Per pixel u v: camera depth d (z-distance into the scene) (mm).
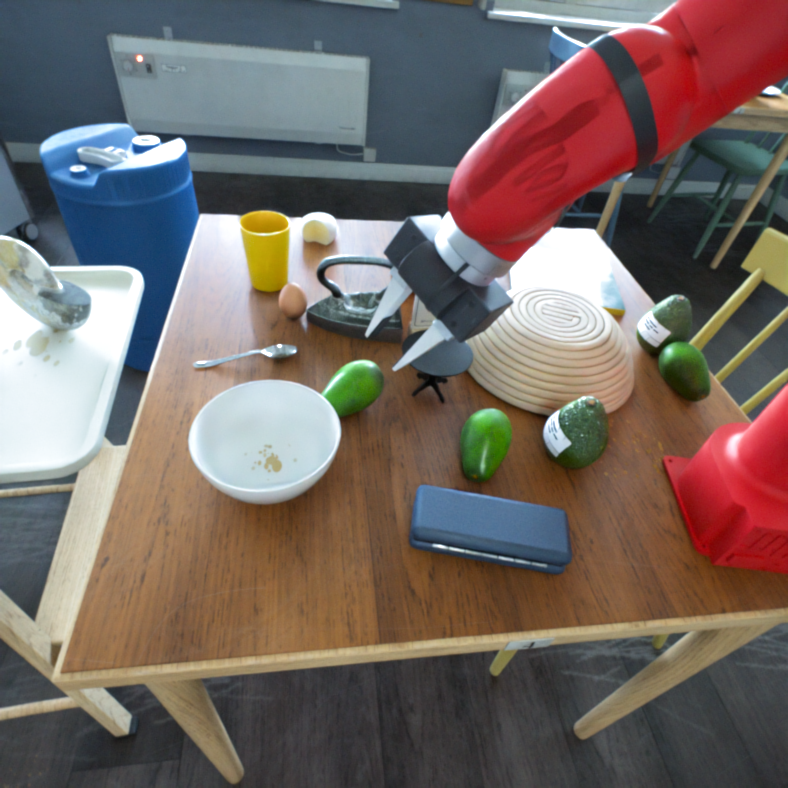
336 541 502
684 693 1136
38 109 2537
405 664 1121
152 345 1589
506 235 378
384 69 2594
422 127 2813
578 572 505
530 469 592
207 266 825
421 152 2907
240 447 557
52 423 583
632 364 693
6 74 2421
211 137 2721
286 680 1075
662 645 1191
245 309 754
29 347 666
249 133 2646
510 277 880
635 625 474
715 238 2875
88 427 584
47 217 2313
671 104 301
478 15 2480
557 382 632
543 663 1152
